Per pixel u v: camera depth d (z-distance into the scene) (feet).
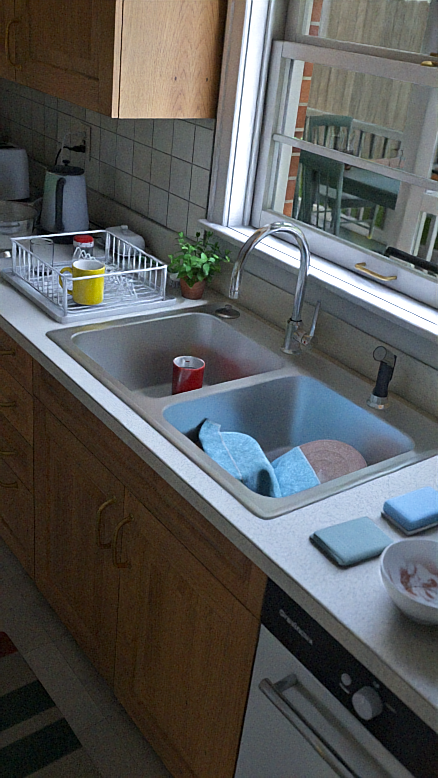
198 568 4.752
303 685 4.053
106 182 8.559
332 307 6.081
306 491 4.438
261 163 6.833
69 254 7.755
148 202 7.954
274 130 6.662
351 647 3.526
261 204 6.945
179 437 4.821
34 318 6.246
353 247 6.179
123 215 8.330
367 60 5.669
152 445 4.720
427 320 5.418
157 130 7.556
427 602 3.680
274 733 4.379
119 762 6.130
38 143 9.724
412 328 5.352
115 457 5.394
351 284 5.933
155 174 7.739
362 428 5.471
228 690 4.761
